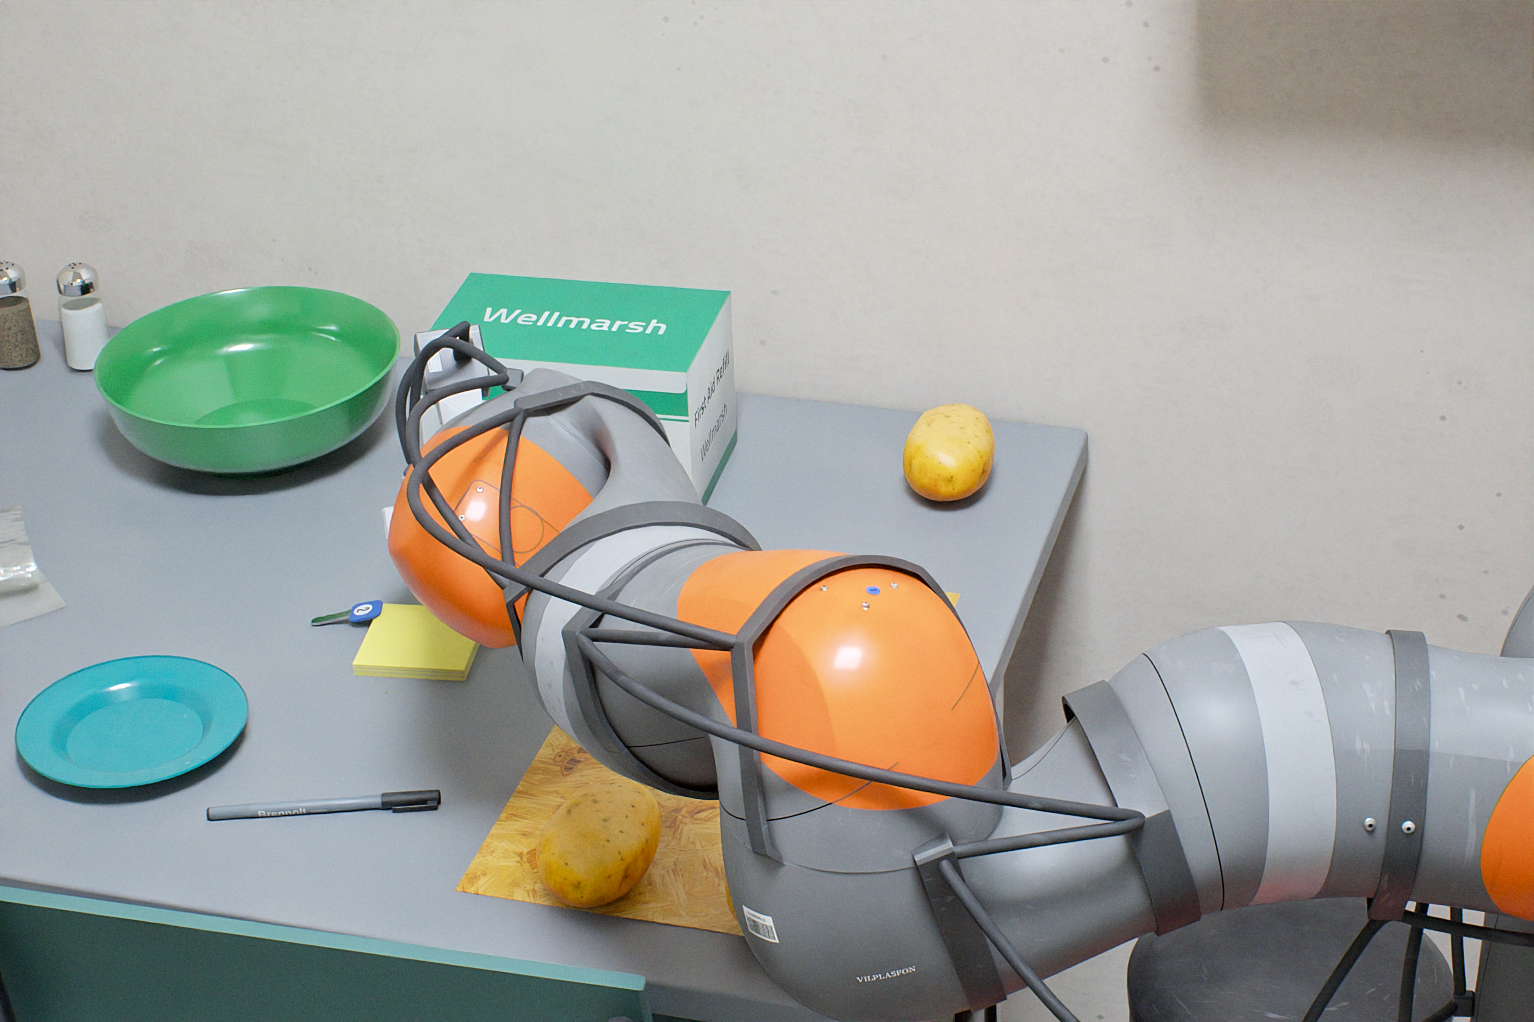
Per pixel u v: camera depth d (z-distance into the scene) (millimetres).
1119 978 2492
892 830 1365
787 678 1370
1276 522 2241
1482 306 2110
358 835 1825
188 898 1775
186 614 2055
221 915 1765
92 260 2430
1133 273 2174
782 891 1389
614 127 2236
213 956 1687
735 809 1401
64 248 2432
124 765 1889
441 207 2312
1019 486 2170
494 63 2238
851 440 2238
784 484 2184
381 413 2301
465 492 1676
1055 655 2354
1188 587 2290
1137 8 2075
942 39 2127
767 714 1377
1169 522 2267
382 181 2316
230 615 2052
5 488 2218
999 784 1409
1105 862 1406
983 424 2152
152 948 1696
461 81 2253
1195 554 2274
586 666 1518
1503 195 2066
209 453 2149
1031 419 2257
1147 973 2262
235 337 2332
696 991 1689
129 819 1847
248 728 1930
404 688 1965
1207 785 1395
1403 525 2212
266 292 2328
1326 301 2142
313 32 2269
